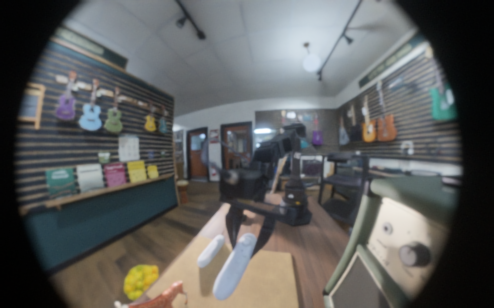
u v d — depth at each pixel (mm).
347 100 1839
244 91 2589
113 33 508
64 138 379
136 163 1145
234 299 135
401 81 530
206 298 134
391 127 826
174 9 546
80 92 437
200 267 210
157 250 817
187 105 3157
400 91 594
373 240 68
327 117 2474
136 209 1105
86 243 452
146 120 1206
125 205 968
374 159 1277
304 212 427
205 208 1880
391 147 908
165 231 1142
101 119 700
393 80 642
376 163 1230
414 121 501
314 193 2263
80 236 422
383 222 62
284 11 627
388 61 599
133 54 933
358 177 1149
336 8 415
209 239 322
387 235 52
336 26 615
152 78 1601
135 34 663
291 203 428
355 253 85
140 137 1197
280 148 218
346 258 93
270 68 1683
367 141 1344
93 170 641
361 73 1198
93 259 426
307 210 460
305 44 1016
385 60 637
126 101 935
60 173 349
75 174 479
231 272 123
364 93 1288
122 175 940
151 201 1355
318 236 289
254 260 236
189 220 1463
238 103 3242
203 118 3674
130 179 1061
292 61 1430
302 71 1641
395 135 782
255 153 225
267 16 719
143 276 470
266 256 246
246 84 2262
